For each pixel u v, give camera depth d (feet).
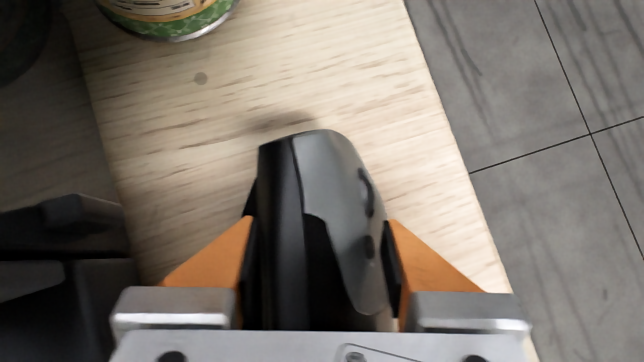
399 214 0.695
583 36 4.033
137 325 0.354
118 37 0.710
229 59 0.716
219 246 0.455
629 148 3.896
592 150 3.872
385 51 0.735
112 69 0.702
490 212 3.732
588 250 3.734
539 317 3.623
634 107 3.958
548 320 3.624
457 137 3.815
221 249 0.451
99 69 0.700
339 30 0.736
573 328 3.627
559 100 3.925
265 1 0.735
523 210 3.752
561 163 3.837
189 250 0.667
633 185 3.846
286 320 0.451
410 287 0.408
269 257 0.474
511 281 3.654
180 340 0.320
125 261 0.591
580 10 4.071
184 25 0.676
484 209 3.733
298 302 0.455
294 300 0.455
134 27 0.681
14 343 0.451
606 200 3.810
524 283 3.658
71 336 0.455
